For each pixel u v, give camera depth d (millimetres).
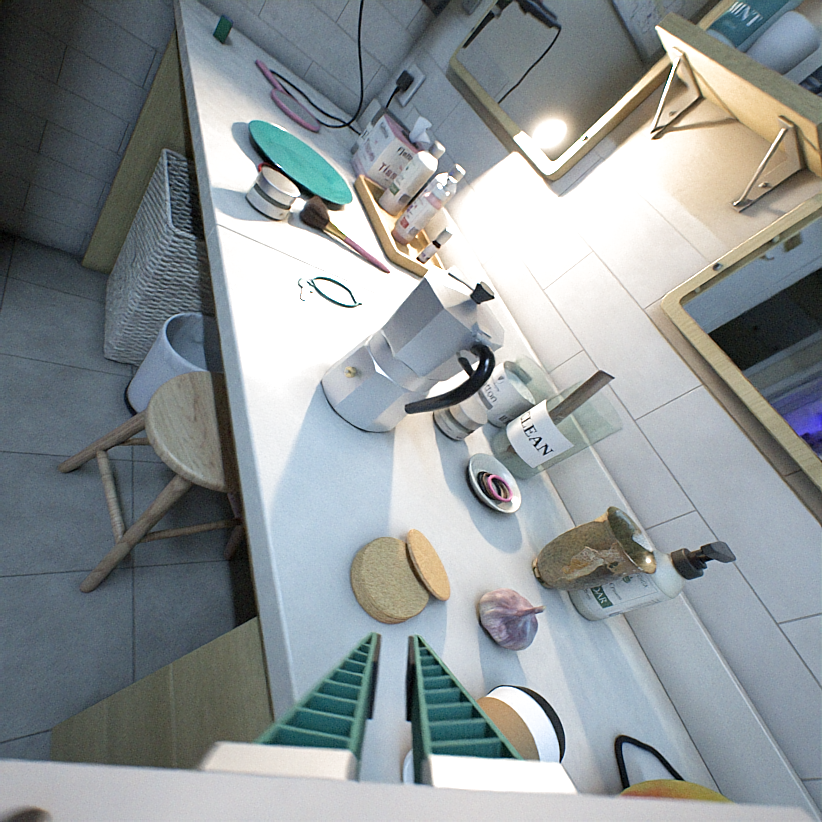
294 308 532
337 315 586
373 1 1101
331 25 1118
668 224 665
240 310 466
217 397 895
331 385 466
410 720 155
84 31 1007
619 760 425
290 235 633
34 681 812
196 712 401
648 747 462
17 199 1258
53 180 1242
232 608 1107
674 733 516
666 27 602
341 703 122
